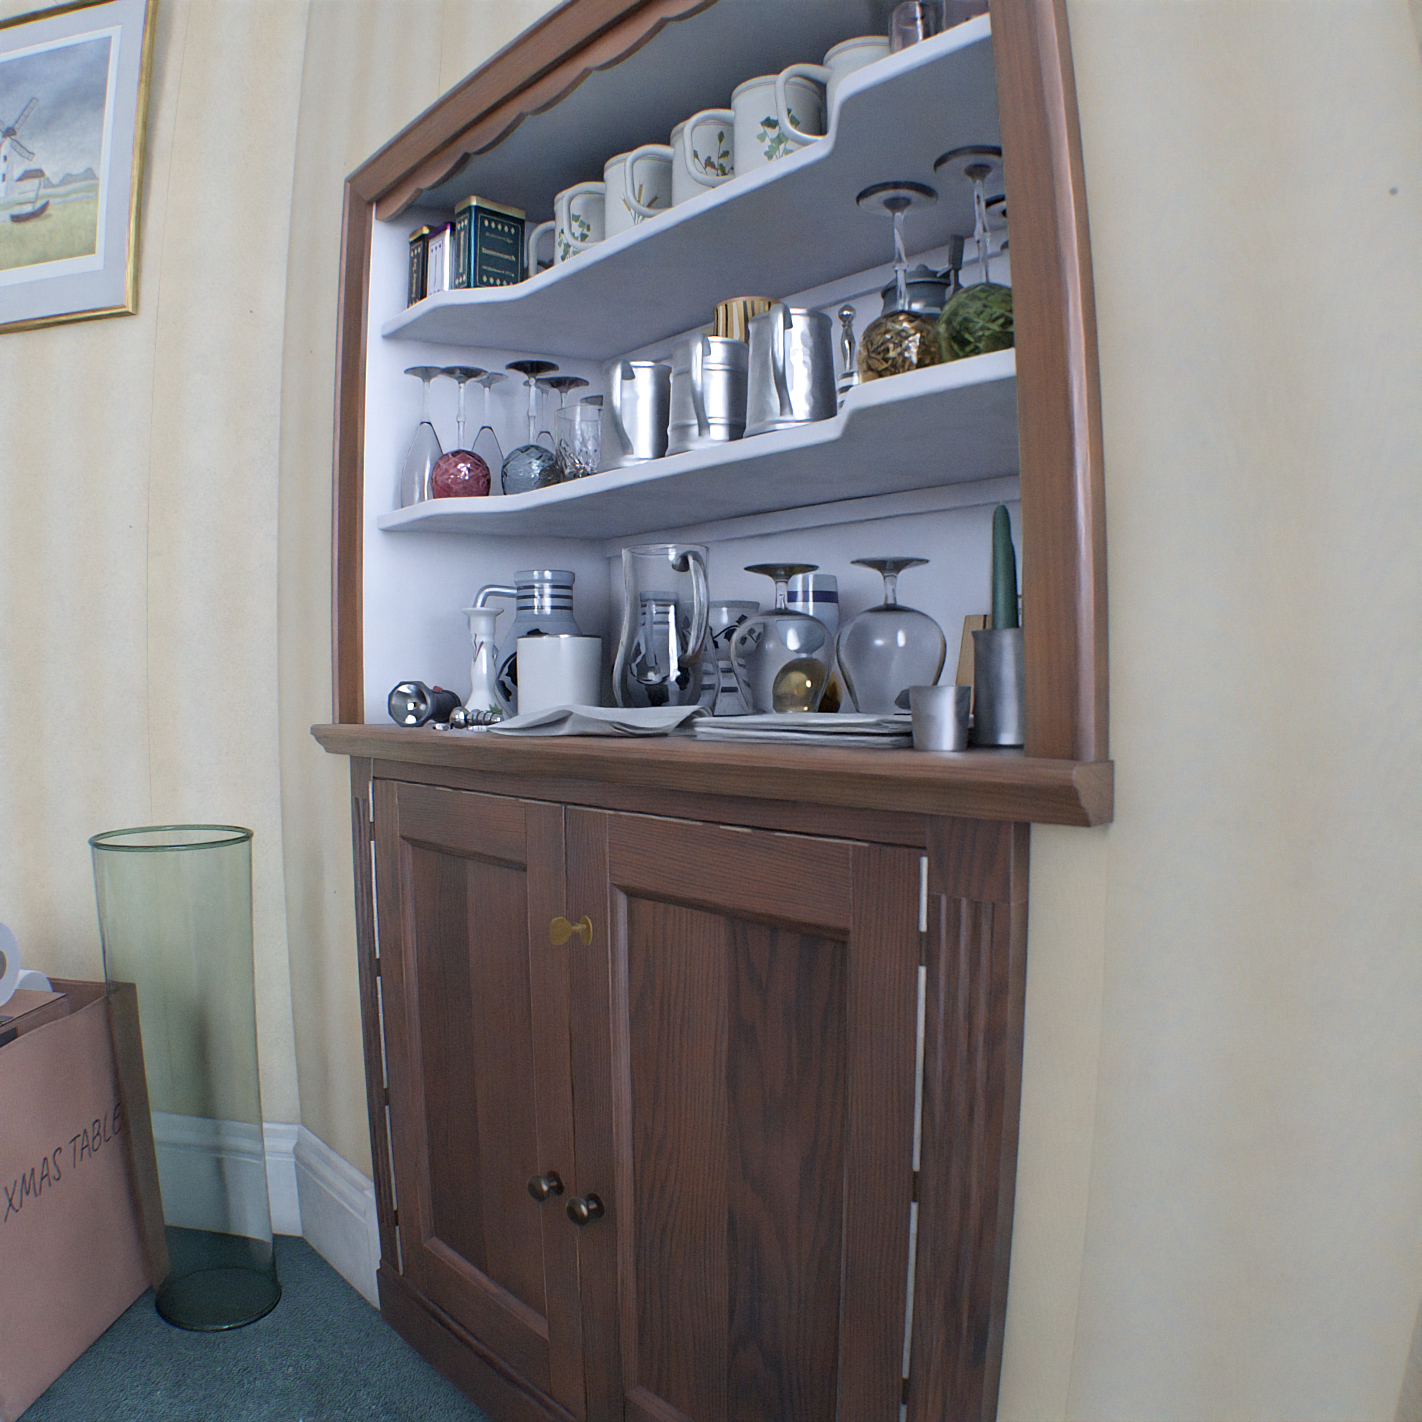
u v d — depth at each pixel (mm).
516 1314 1135
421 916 1266
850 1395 770
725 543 1370
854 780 731
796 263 1153
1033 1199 679
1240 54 543
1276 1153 558
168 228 1602
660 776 892
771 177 943
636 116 1172
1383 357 505
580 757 957
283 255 1594
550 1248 1071
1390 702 514
